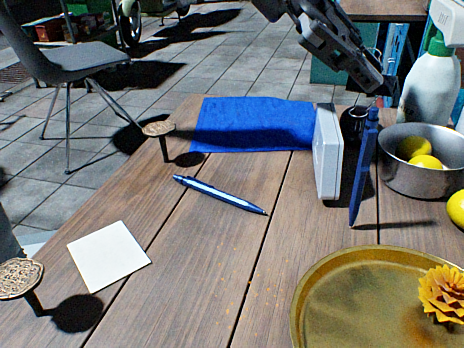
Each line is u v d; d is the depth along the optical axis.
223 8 5.081
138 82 2.871
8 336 0.305
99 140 2.123
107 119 2.346
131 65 3.224
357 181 0.347
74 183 1.777
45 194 1.716
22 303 0.331
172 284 0.340
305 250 0.366
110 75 3.036
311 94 2.511
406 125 0.468
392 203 0.418
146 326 0.306
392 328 0.292
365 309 0.307
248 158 0.512
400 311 0.304
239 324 0.303
